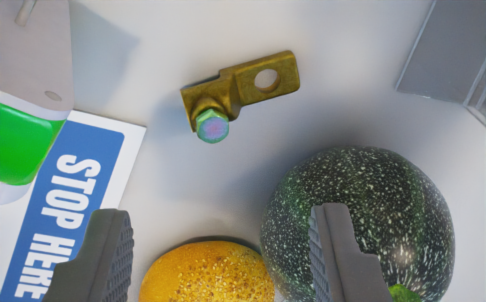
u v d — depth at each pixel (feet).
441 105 1.314
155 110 1.199
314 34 1.190
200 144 1.249
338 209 0.755
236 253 1.315
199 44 1.157
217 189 1.303
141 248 1.333
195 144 1.247
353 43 1.214
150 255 1.346
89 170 1.220
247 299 1.300
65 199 1.239
